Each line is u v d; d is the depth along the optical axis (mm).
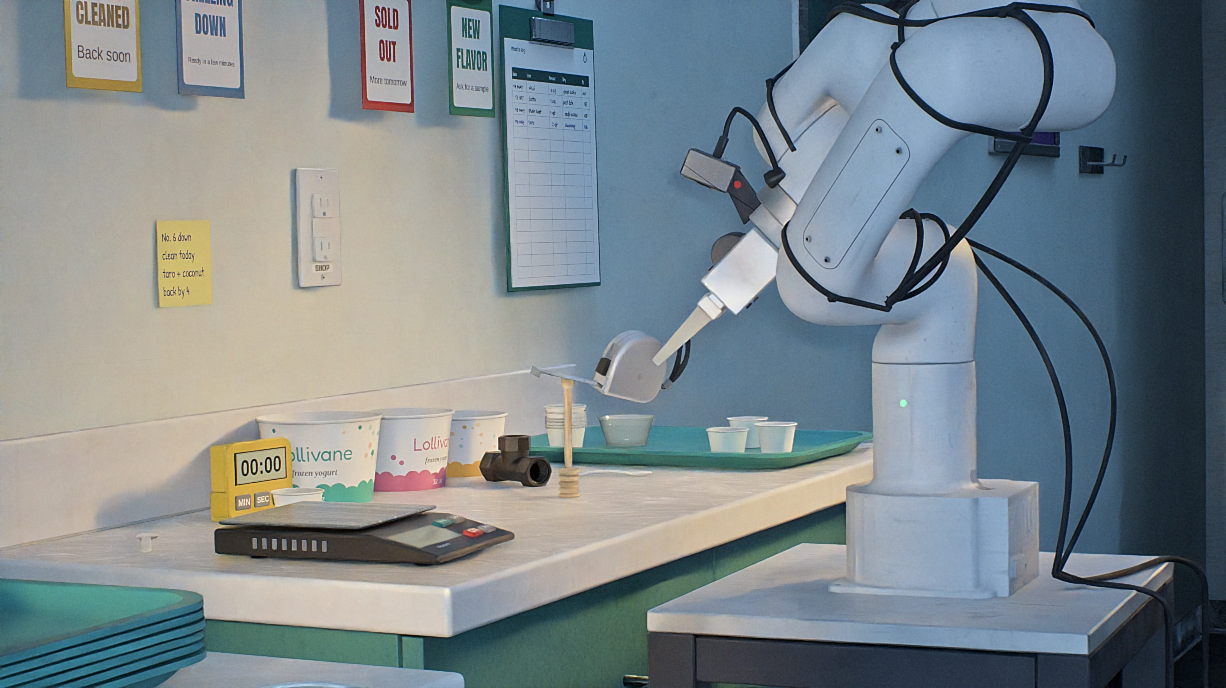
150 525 1837
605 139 2688
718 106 2998
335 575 1543
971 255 1676
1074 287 4723
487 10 2362
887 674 1531
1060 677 1480
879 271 1611
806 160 1731
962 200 3997
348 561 1609
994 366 4183
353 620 1514
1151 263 5398
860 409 3511
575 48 2581
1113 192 5040
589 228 2612
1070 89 1519
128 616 1197
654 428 2475
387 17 2191
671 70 2861
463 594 1495
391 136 2248
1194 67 5865
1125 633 1607
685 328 1758
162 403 1913
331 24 2148
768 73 3159
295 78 2093
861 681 1539
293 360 2092
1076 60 1520
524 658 1635
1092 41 1538
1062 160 4631
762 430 2278
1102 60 1536
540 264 2501
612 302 2707
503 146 2431
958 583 1626
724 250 1753
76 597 1221
